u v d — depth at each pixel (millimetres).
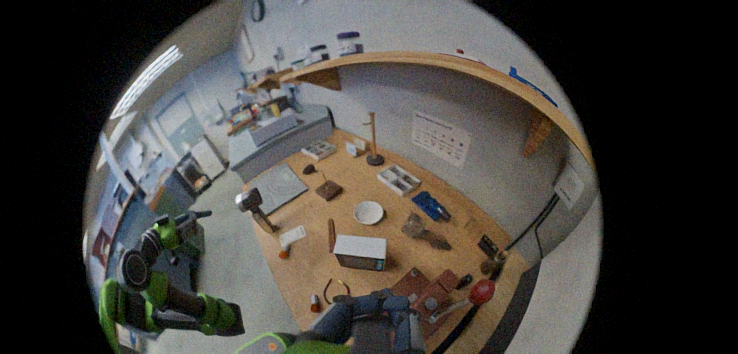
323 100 752
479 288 116
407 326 98
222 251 1540
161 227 180
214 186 2522
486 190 352
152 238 153
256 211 431
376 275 386
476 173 356
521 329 119
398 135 539
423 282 334
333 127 878
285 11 236
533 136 89
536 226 213
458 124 311
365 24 218
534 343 62
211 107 1798
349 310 112
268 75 608
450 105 290
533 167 171
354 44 219
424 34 154
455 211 441
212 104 1818
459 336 254
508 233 332
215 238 1684
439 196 485
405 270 378
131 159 924
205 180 2508
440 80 253
